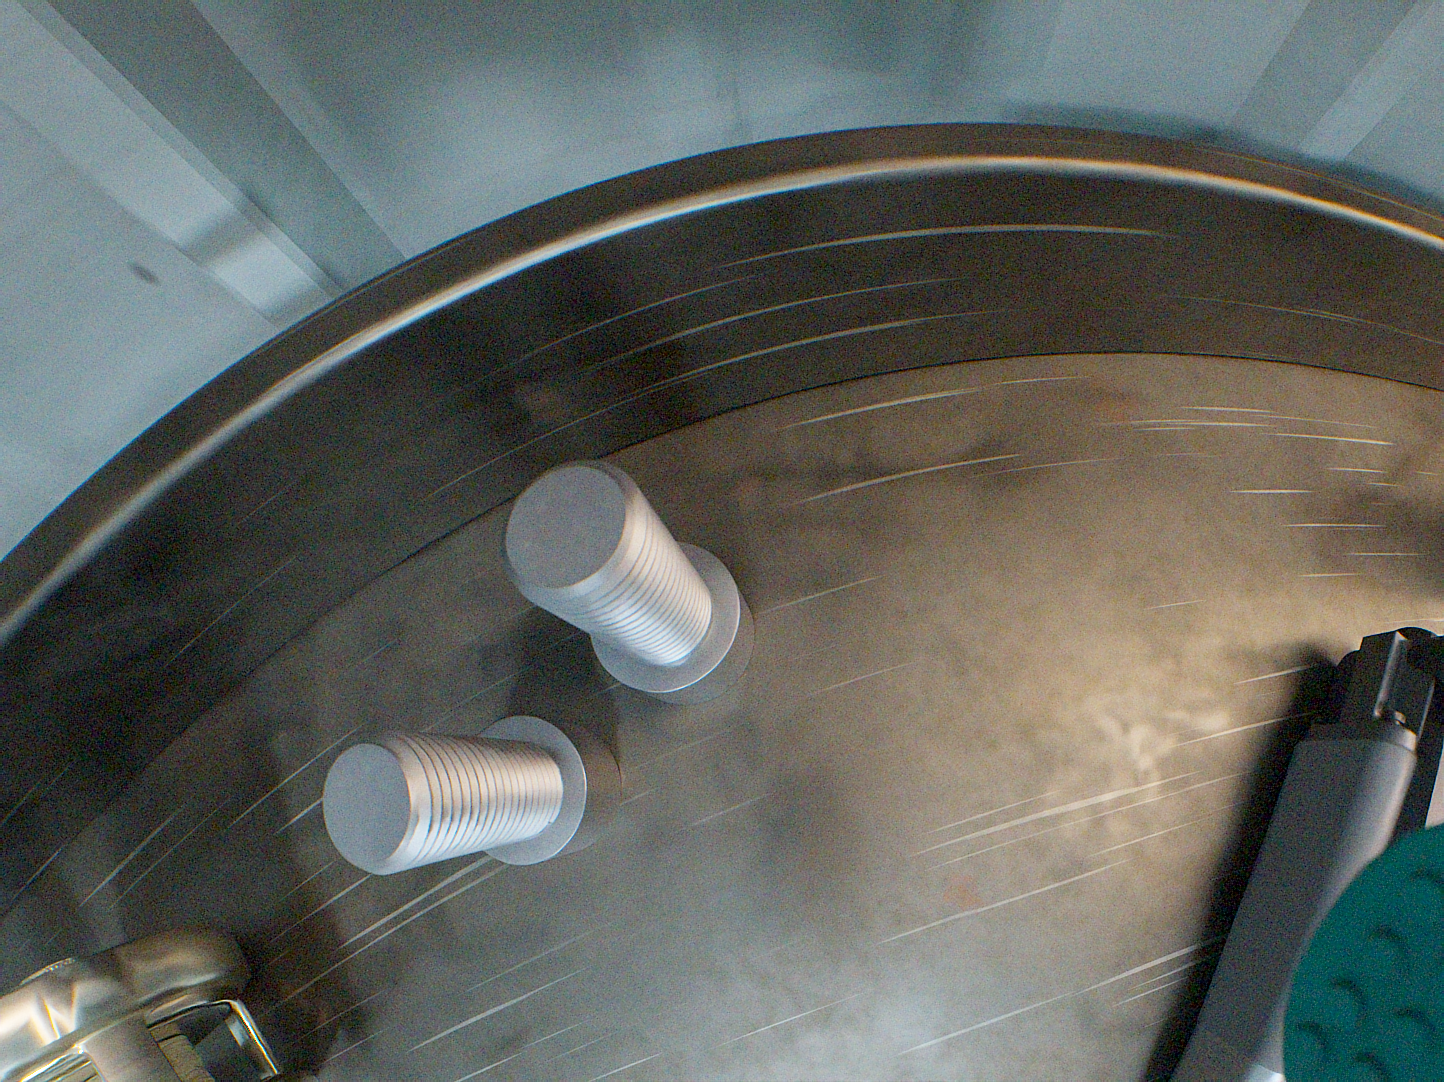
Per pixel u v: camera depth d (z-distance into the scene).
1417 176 0.066
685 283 0.053
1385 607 0.142
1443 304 0.073
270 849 0.094
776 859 0.131
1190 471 0.119
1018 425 0.108
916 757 0.131
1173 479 0.119
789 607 0.113
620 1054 0.137
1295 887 0.136
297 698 0.085
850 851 0.135
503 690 0.102
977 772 0.135
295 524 0.053
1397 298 0.074
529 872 0.117
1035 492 0.114
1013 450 0.110
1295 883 0.137
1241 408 0.114
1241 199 0.051
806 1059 0.149
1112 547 0.123
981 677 0.128
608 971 0.130
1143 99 0.055
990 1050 0.160
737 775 0.123
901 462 0.106
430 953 0.116
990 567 0.119
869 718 0.125
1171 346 0.101
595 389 0.068
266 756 0.086
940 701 0.128
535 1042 0.130
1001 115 0.056
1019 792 0.139
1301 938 0.131
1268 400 0.114
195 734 0.076
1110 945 0.158
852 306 0.071
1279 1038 0.134
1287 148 0.058
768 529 0.106
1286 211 0.053
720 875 0.129
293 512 0.051
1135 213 0.056
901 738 0.129
